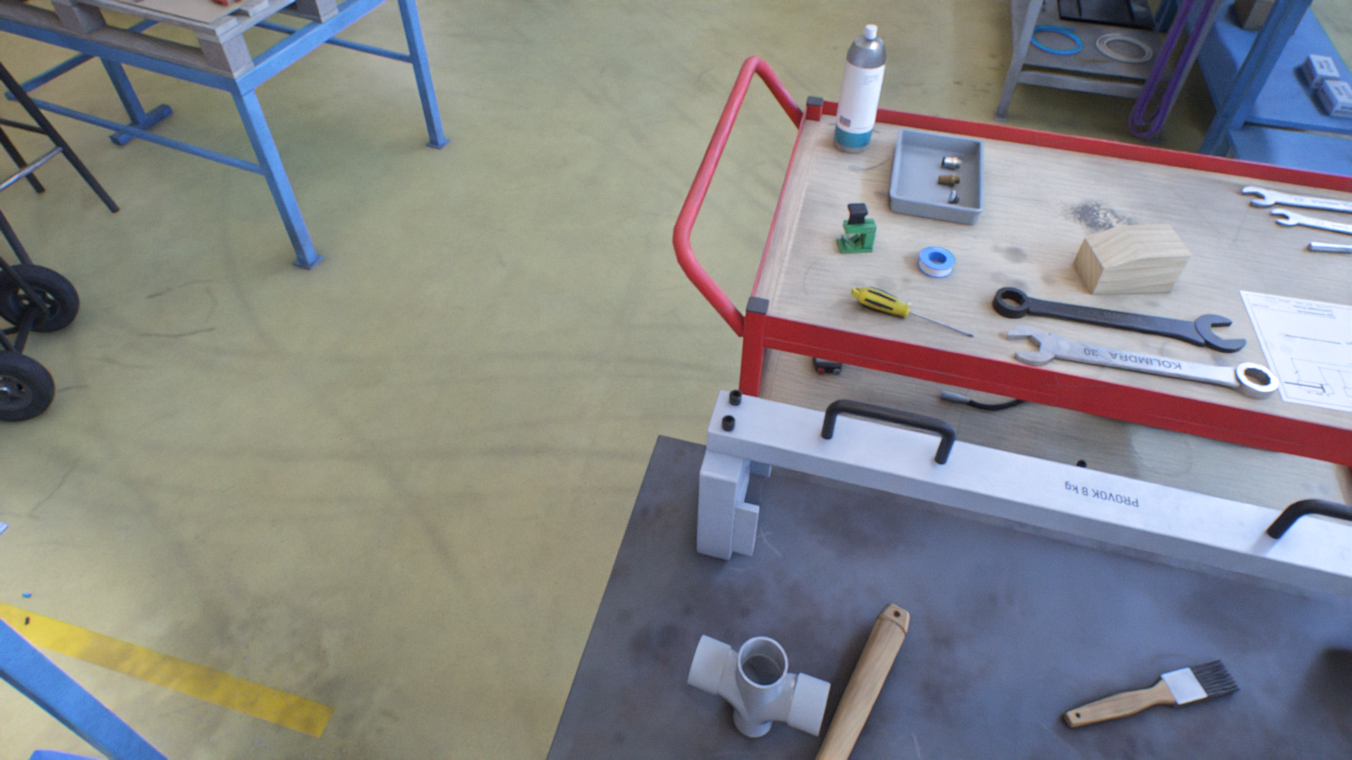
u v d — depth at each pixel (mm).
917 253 1184
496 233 2686
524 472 2036
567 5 3870
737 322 1083
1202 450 1376
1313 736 808
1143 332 1076
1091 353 1036
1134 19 3268
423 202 2799
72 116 2570
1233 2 3498
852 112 1307
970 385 1042
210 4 2119
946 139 1344
